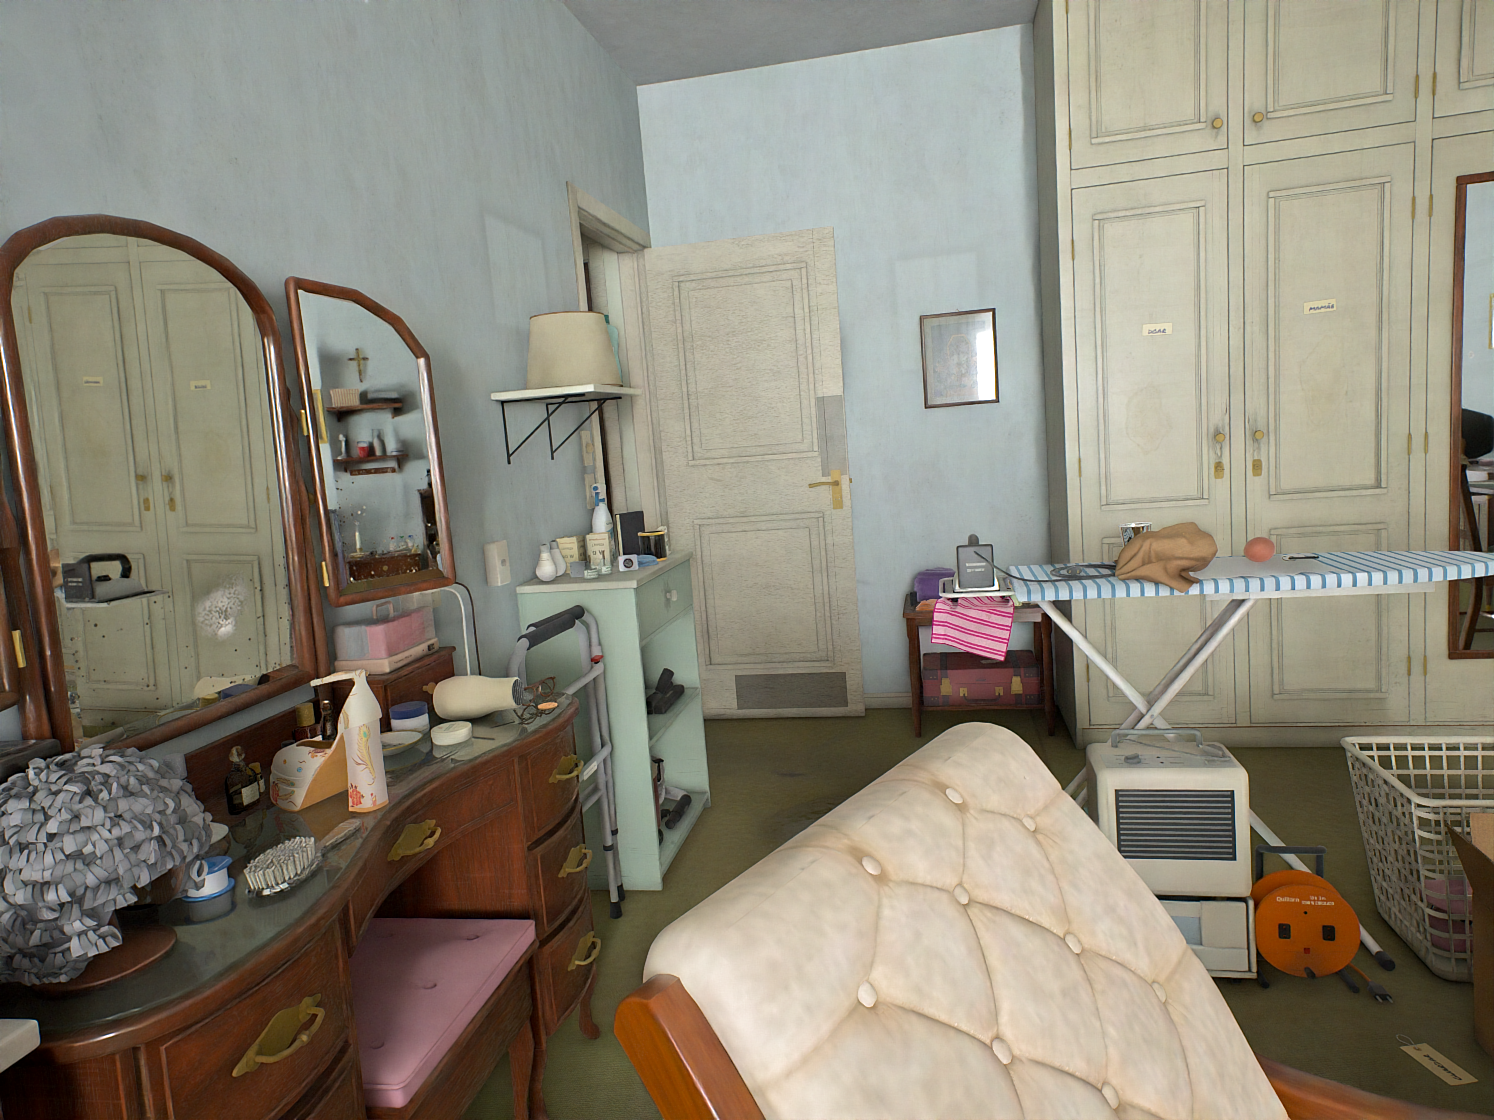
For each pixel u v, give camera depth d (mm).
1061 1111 742
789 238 4049
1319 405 3334
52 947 968
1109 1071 820
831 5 3596
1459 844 1849
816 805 3311
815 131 4119
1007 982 801
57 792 986
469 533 2513
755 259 4087
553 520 3059
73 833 962
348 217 2074
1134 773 2098
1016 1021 781
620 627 2693
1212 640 2274
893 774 970
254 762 1667
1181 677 2296
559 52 3348
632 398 4309
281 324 1842
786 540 4215
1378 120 3198
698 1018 668
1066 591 2185
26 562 1258
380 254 2185
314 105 1986
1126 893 990
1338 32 3185
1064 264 3427
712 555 4287
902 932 767
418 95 2394
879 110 4060
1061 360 3496
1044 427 4104
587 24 3593
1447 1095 1784
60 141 1410
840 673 4256
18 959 955
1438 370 3260
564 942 1873
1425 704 3404
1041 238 3928
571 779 1958
